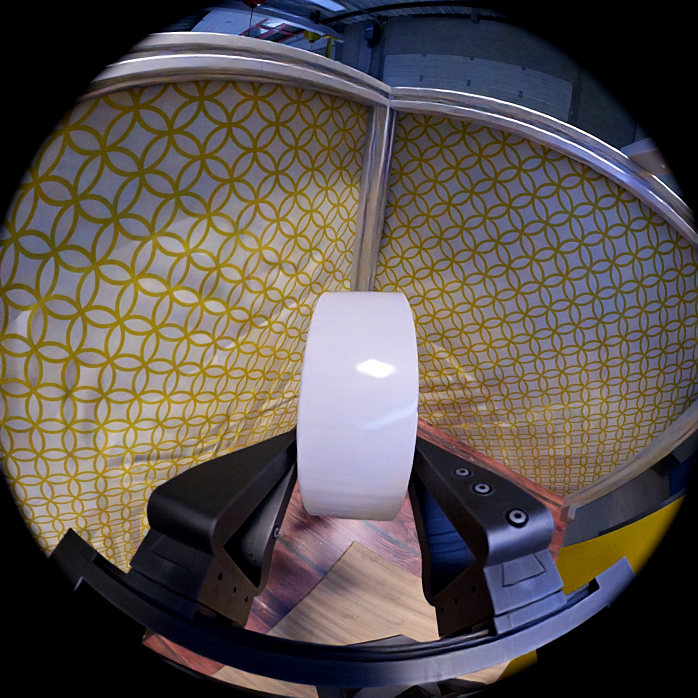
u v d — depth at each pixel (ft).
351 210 1.018
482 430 1.415
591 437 0.899
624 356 0.643
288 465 0.279
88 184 0.235
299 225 0.826
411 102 0.616
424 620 0.717
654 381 0.543
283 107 0.487
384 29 7.117
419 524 0.244
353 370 0.287
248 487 0.178
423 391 1.566
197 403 0.802
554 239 0.680
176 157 0.371
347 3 4.832
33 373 0.250
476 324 1.103
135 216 0.371
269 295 0.884
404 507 1.254
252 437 1.226
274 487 0.272
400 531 1.146
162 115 0.274
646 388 0.586
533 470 1.284
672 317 0.401
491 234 0.841
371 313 0.337
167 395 0.670
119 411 0.519
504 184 0.693
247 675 0.380
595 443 0.890
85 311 0.353
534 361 0.986
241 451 0.241
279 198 0.691
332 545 1.072
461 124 0.639
